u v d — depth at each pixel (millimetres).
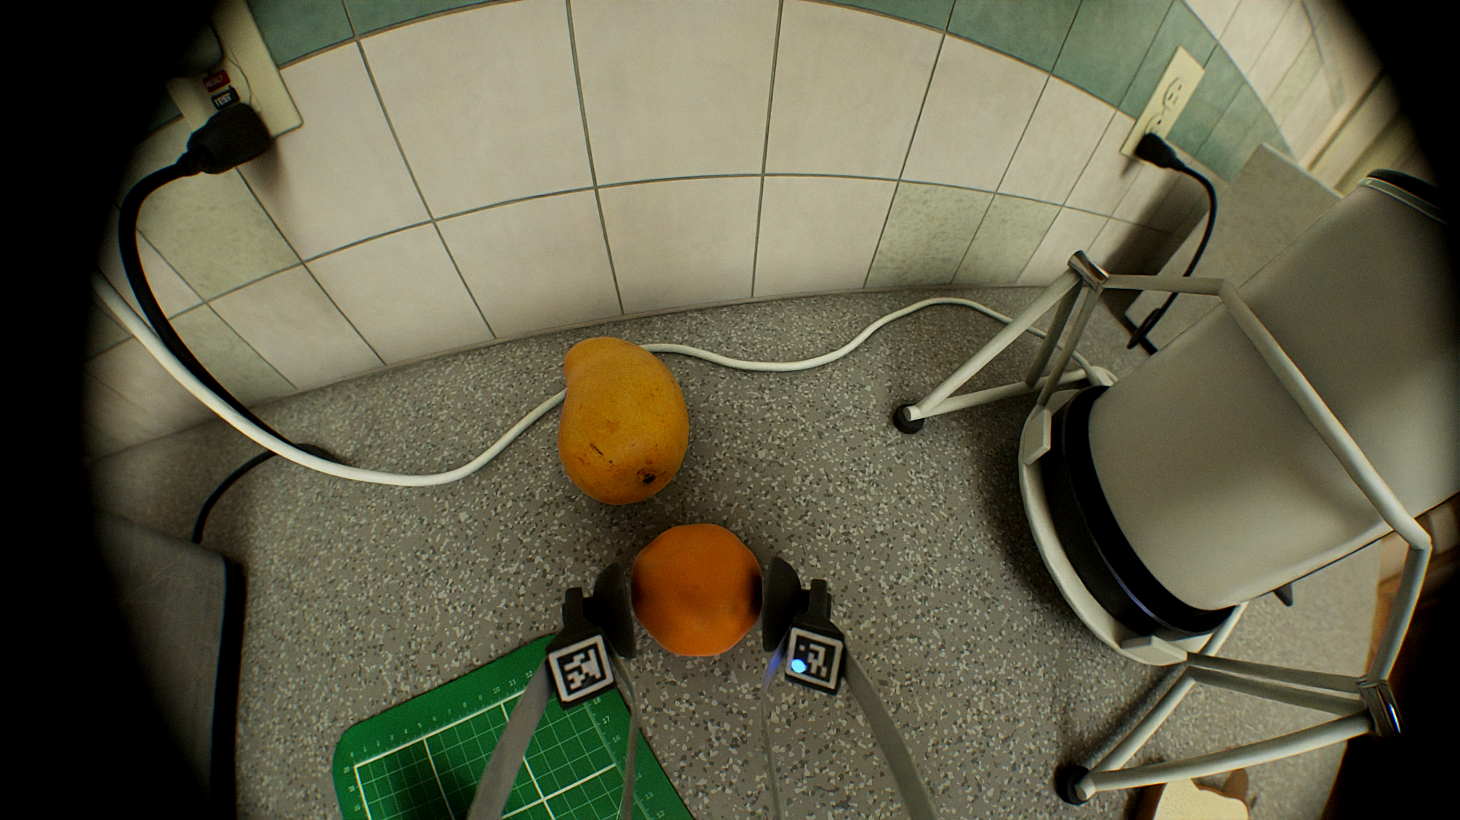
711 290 294
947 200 277
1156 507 133
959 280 365
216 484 145
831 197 252
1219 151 267
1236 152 270
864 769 138
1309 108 207
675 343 277
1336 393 62
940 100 203
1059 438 197
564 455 165
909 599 189
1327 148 264
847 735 147
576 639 99
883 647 174
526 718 73
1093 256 388
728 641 136
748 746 141
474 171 161
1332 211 64
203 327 125
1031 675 166
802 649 113
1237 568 103
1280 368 77
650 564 142
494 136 151
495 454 204
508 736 62
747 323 298
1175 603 132
